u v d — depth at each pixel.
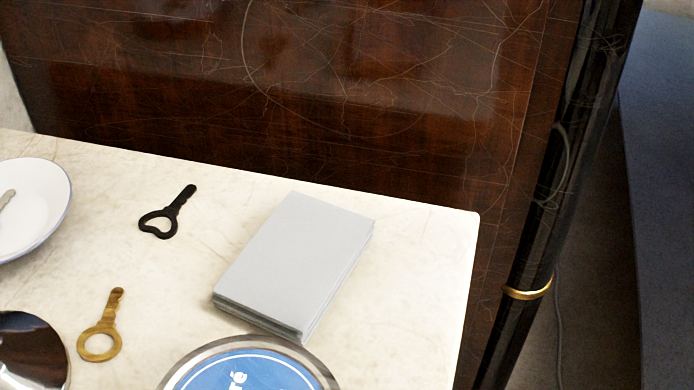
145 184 0.454
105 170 0.466
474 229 0.422
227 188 0.451
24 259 0.401
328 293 0.361
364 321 0.369
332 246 0.384
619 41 0.392
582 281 1.399
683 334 1.016
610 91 0.424
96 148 0.485
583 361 1.247
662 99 1.525
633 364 1.235
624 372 1.223
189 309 0.375
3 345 0.321
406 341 0.359
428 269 0.397
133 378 0.340
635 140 1.401
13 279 0.389
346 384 0.339
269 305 0.351
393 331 0.364
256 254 0.379
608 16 0.378
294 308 0.350
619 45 0.394
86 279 0.390
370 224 0.399
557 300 1.362
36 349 0.334
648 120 1.458
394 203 0.439
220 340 0.313
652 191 1.278
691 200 1.257
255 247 0.383
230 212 0.434
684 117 1.471
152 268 0.398
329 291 0.362
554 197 0.497
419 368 0.346
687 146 1.388
